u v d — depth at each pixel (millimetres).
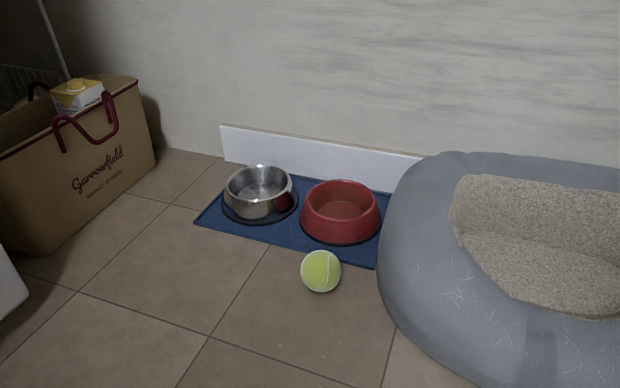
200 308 671
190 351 610
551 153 747
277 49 834
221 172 990
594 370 470
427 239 564
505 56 691
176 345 618
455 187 643
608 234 633
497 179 672
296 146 925
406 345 605
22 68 1054
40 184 734
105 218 865
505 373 497
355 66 793
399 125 824
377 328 629
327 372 576
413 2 698
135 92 909
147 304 682
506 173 675
